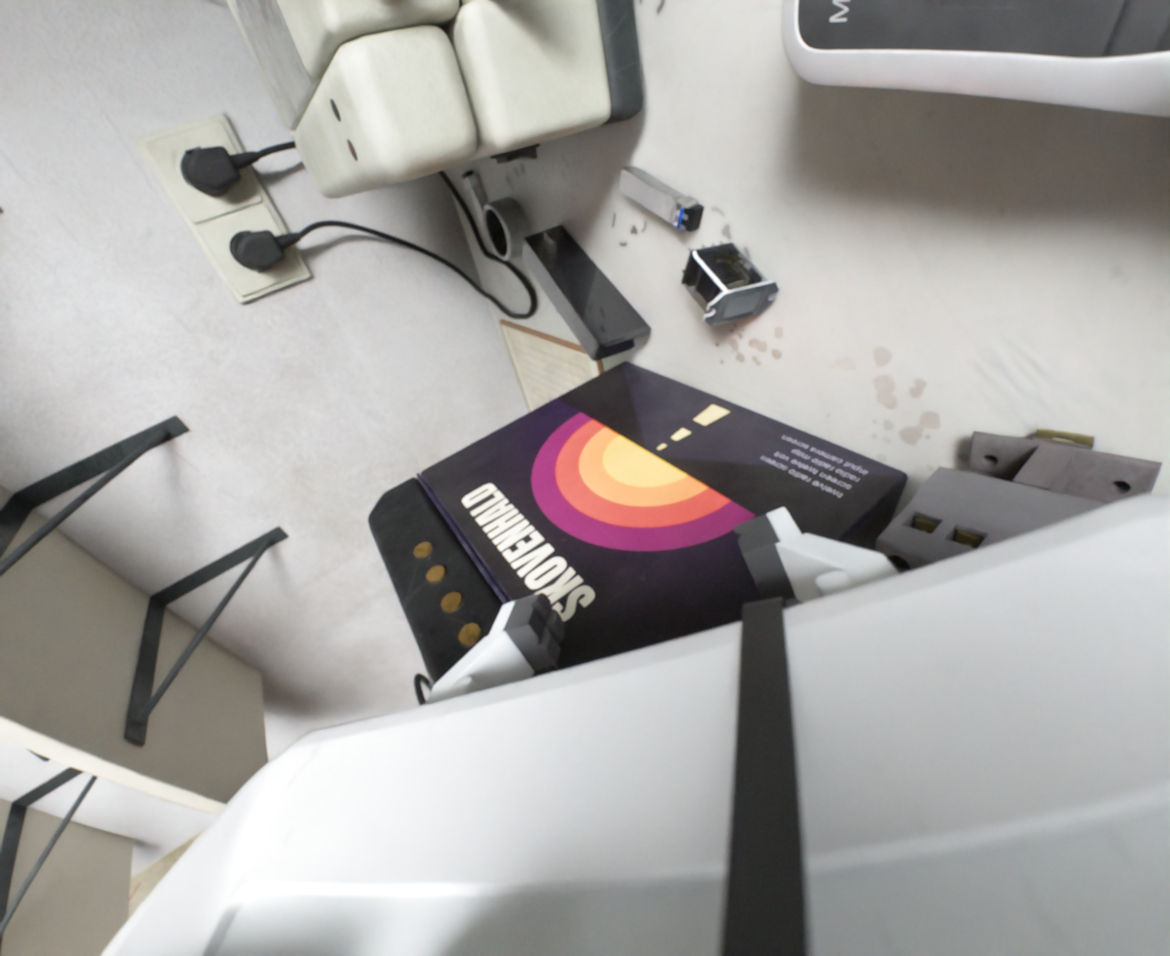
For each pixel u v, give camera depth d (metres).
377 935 0.056
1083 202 0.116
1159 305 0.113
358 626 0.704
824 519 0.202
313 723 0.742
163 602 0.511
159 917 0.068
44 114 0.295
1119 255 0.116
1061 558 0.054
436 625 0.203
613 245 0.305
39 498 0.398
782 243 0.204
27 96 0.284
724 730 0.058
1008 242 0.137
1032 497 0.133
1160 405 0.123
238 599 0.568
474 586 0.216
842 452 0.232
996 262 0.142
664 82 0.207
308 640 0.661
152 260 0.377
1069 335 0.135
